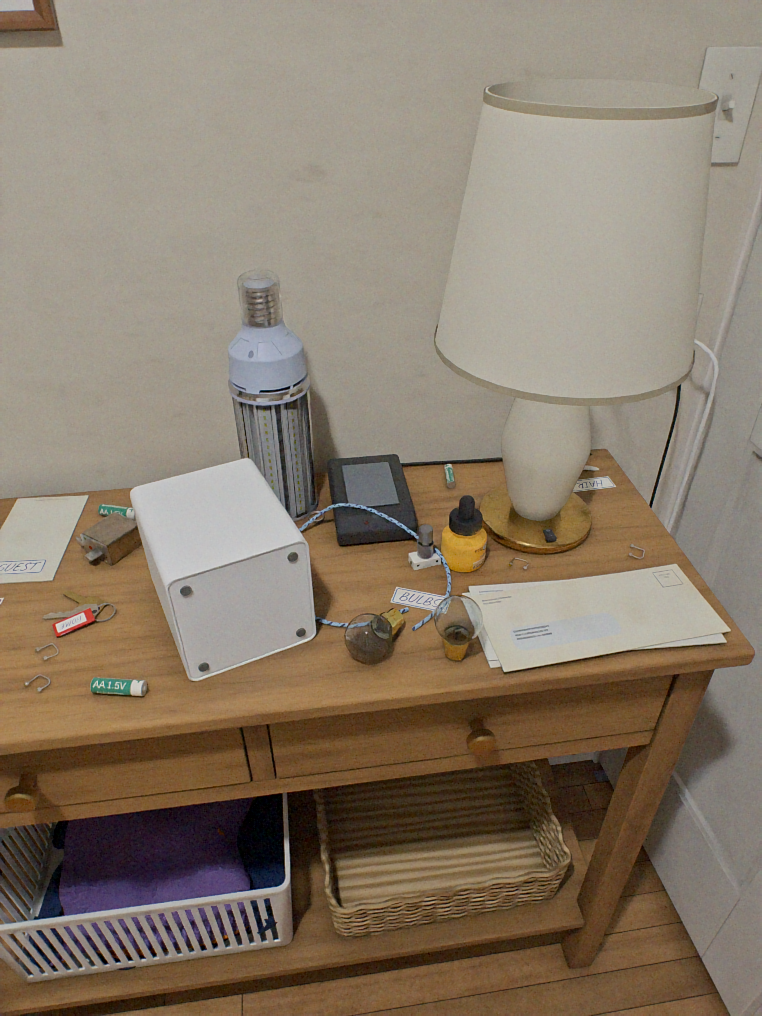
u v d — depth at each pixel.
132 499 0.705
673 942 1.232
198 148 0.739
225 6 0.671
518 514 0.855
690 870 1.195
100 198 0.754
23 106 0.695
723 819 1.100
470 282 0.649
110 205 0.759
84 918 0.918
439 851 1.187
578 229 0.571
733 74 0.764
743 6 0.731
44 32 0.662
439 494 0.923
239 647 0.684
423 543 0.791
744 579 0.978
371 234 0.817
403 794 1.270
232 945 1.045
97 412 0.899
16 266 0.782
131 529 0.822
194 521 0.667
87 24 0.664
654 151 0.545
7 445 0.908
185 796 0.758
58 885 1.133
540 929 1.094
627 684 0.748
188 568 0.615
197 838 1.112
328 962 1.058
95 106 0.704
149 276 0.809
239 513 0.677
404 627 0.736
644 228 0.571
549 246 0.584
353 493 0.862
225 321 0.853
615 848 0.959
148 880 1.115
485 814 1.239
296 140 0.748
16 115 0.698
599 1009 1.152
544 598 0.760
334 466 0.914
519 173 0.576
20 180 0.733
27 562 0.816
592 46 0.734
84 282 0.803
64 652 0.711
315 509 0.898
